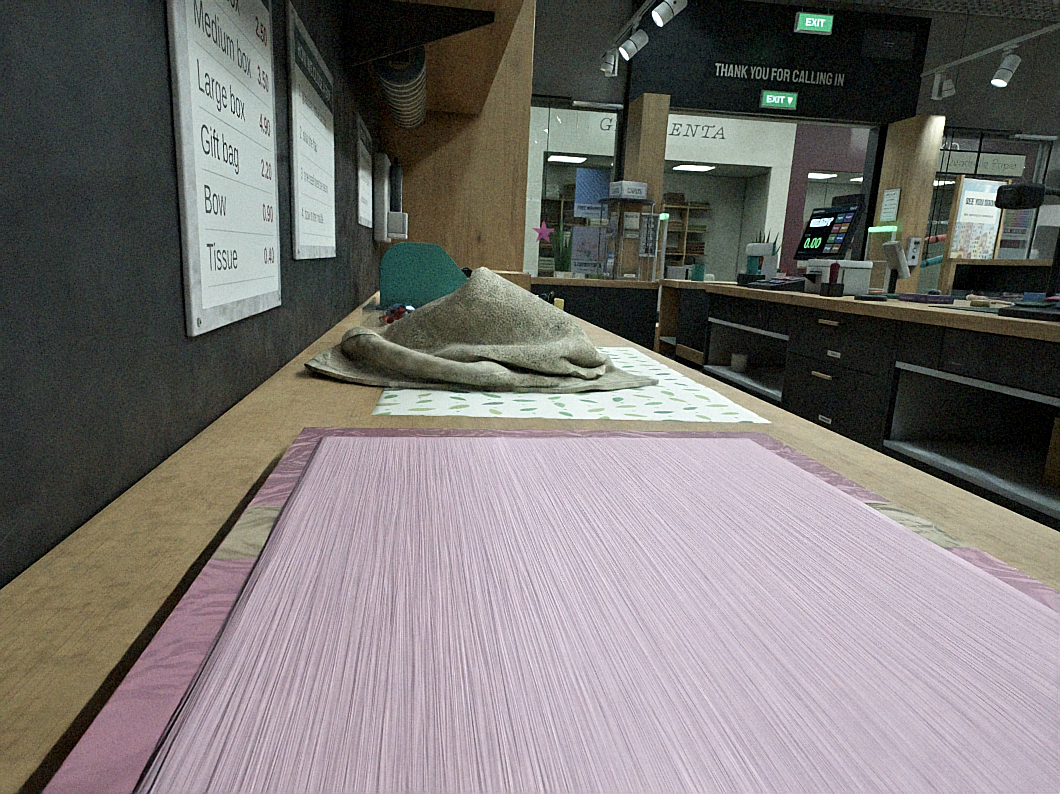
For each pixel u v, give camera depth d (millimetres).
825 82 6670
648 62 6390
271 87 580
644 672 167
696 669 170
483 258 2013
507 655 172
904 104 6830
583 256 6784
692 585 214
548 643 178
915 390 2086
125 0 319
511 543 238
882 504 299
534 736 144
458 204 1972
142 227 338
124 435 322
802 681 167
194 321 399
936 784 137
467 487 292
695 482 315
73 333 275
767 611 201
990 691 168
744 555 238
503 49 1311
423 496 278
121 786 128
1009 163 7191
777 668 172
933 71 6348
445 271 1324
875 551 248
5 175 231
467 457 335
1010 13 6898
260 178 545
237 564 214
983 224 5174
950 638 192
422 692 156
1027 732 154
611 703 155
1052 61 7145
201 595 195
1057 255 1991
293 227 695
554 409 533
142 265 338
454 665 167
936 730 153
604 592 207
